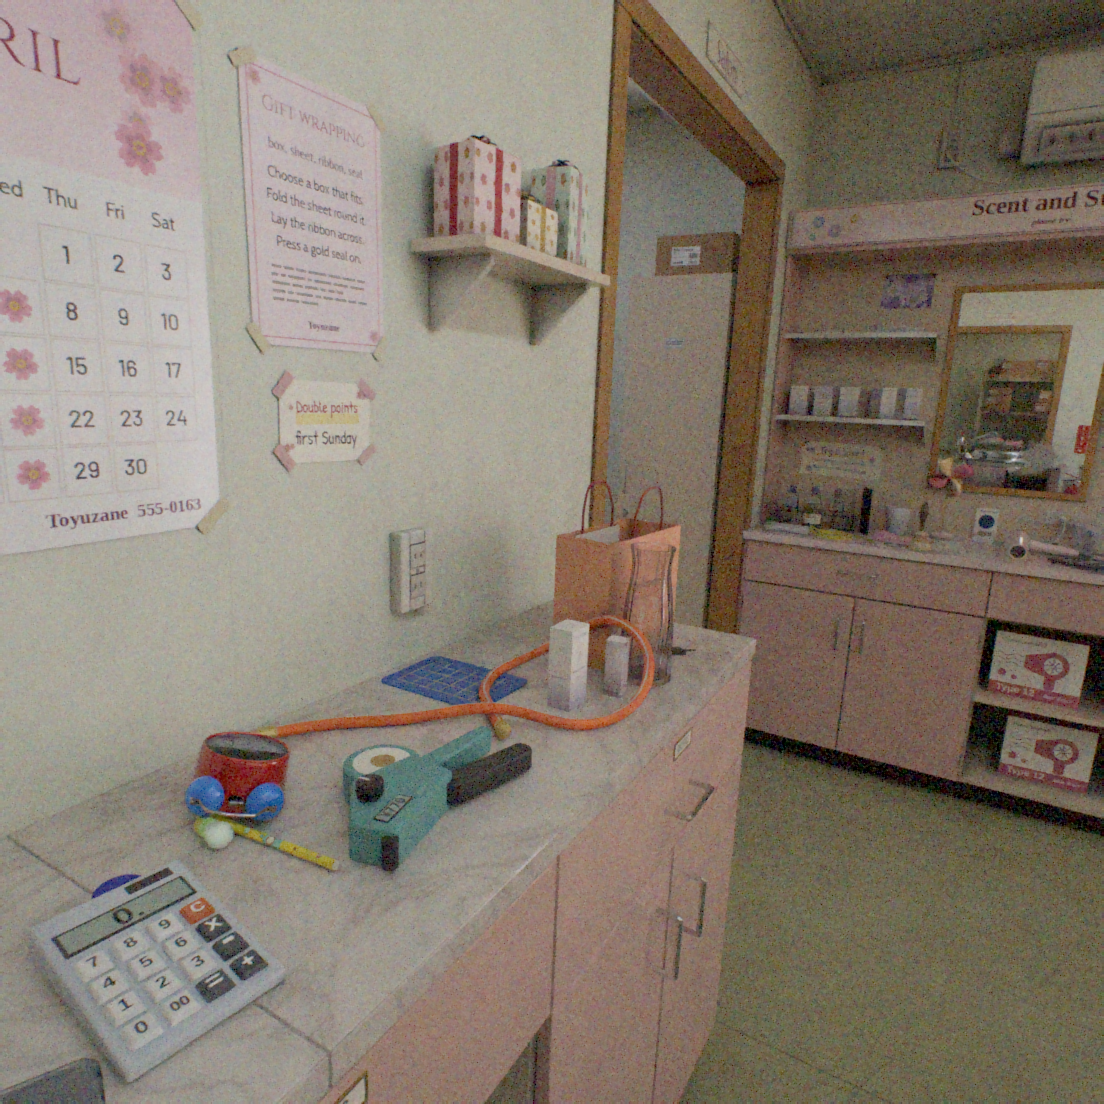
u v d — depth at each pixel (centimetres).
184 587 79.7
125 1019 46.5
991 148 250.4
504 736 89.0
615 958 91.4
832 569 256.8
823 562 258.0
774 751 282.2
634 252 321.0
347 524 99.1
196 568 80.6
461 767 76.2
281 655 92.5
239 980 50.4
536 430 137.1
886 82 262.8
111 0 65.3
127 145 68.1
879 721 257.1
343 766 74.8
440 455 114.0
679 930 101.7
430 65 100.4
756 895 199.5
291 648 93.7
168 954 51.5
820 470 294.4
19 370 63.2
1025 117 244.4
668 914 102.3
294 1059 46.1
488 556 129.3
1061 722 242.5
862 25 233.6
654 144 308.8
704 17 176.4
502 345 124.0
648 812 94.4
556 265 110.9
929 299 265.4
